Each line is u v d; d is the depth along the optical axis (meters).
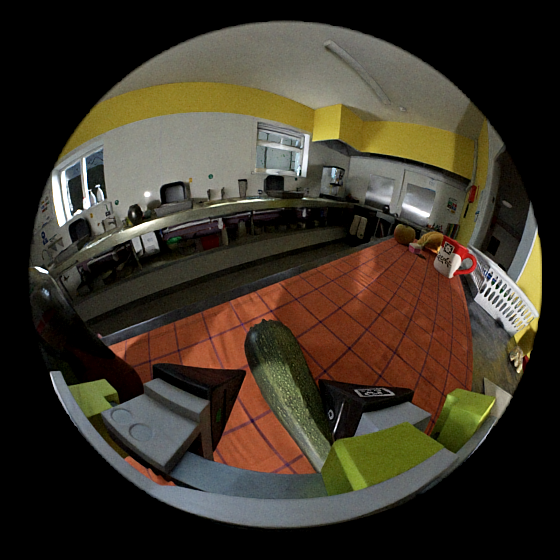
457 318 0.139
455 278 0.259
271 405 0.064
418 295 0.188
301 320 0.147
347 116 1.346
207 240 1.467
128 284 1.051
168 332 0.115
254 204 1.482
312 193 2.613
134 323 1.027
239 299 0.165
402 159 1.669
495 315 0.113
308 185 2.454
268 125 1.442
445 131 0.569
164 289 1.388
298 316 0.151
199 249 1.539
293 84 0.845
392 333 0.132
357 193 2.879
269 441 0.057
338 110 1.258
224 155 1.420
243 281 1.778
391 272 0.241
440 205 1.512
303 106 1.405
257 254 2.002
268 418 0.071
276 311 0.155
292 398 0.062
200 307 0.149
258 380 0.075
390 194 2.267
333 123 1.459
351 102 1.047
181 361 0.095
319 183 2.566
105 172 0.554
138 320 1.071
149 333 0.108
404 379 0.088
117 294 0.979
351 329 0.139
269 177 1.935
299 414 0.056
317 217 3.052
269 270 2.010
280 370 0.072
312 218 2.982
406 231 0.362
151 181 1.053
